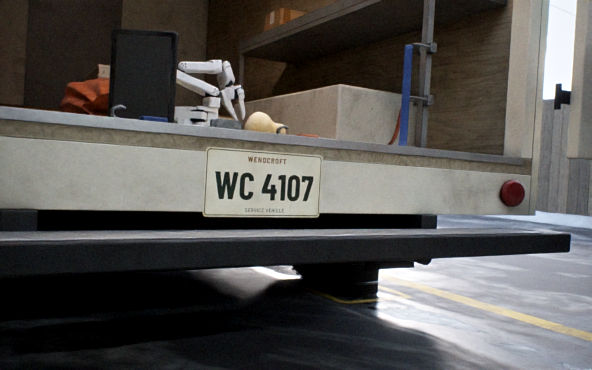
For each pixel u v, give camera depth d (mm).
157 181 1084
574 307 2220
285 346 1513
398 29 2152
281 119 2295
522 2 1688
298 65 2947
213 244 1018
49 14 3571
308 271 2401
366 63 2433
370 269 2031
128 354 1379
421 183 1457
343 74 2582
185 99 4083
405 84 1593
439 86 2044
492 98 1833
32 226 952
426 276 2742
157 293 2052
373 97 2021
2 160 942
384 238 1235
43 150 974
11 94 3483
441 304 2138
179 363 1336
